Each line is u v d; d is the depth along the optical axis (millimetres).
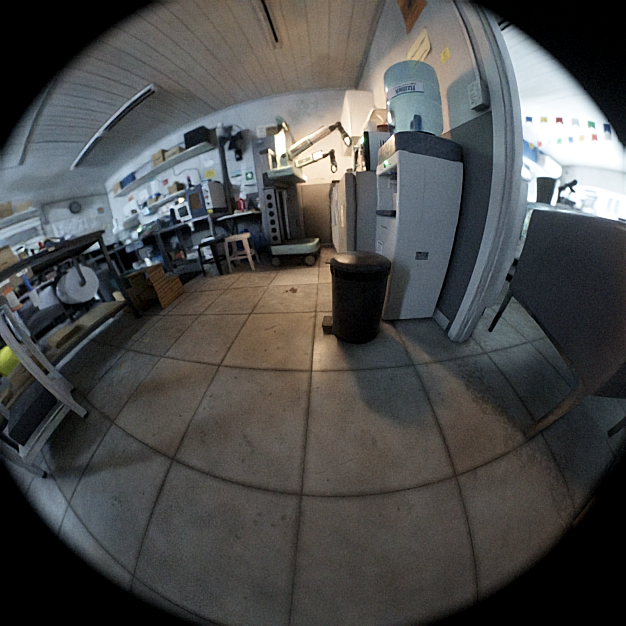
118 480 185
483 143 298
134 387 543
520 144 188
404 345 727
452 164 431
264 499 267
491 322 752
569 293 193
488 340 642
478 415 367
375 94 912
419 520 174
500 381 438
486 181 365
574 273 171
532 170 1222
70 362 587
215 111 1428
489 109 188
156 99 709
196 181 2113
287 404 536
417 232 616
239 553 127
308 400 546
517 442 228
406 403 485
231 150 1867
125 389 522
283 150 1364
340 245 1392
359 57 682
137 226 2303
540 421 197
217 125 1580
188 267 2668
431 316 857
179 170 1966
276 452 389
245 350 787
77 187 1165
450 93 285
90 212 1665
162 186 2089
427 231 607
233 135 1561
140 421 407
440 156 424
